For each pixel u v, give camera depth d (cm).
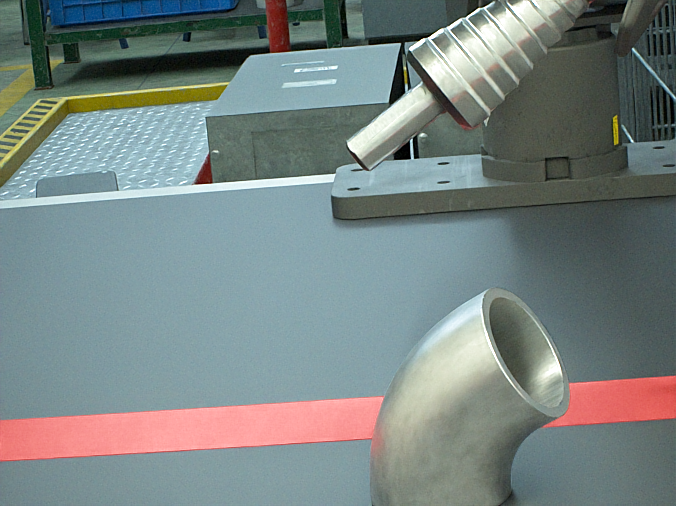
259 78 214.0
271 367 62.3
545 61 79.6
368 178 84.6
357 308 68.2
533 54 44.9
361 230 79.5
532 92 80.1
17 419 59.3
